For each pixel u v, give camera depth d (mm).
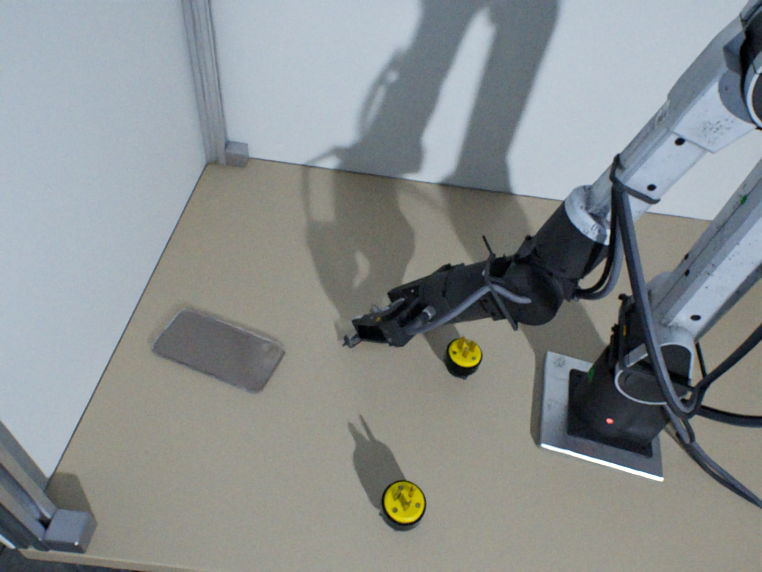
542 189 895
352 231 809
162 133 692
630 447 608
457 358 638
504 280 507
